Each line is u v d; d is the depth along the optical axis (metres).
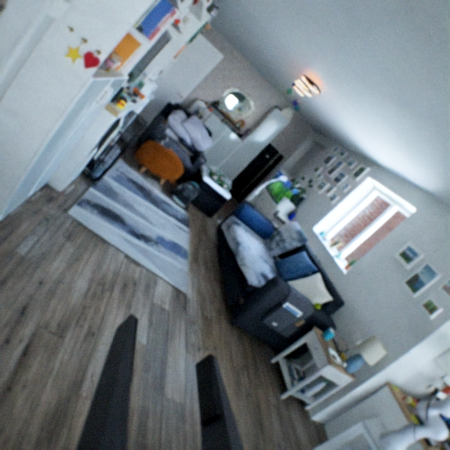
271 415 2.206
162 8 1.689
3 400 1.032
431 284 2.529
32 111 1.333
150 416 1.485
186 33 3.417
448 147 1.959
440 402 1.654
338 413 2.598
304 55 2.938
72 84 1.307
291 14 2.300
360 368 2.548
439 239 2.736
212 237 4.195
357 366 2.423
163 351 1.942
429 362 2.430
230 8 3.479
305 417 2.503
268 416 2.172
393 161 3.409
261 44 3.885
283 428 2.177
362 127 3.385
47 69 1.263
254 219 4.061
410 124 2.220
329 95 3.424
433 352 2.370
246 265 3.098
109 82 1.651
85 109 1.635
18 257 1.602
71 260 1.924
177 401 1.697
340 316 3.101
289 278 3.453
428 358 2.399
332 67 2.611
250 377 2.411
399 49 1.531
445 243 2.658
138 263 2.479
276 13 2.527
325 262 3.803
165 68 4.254
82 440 0.081
